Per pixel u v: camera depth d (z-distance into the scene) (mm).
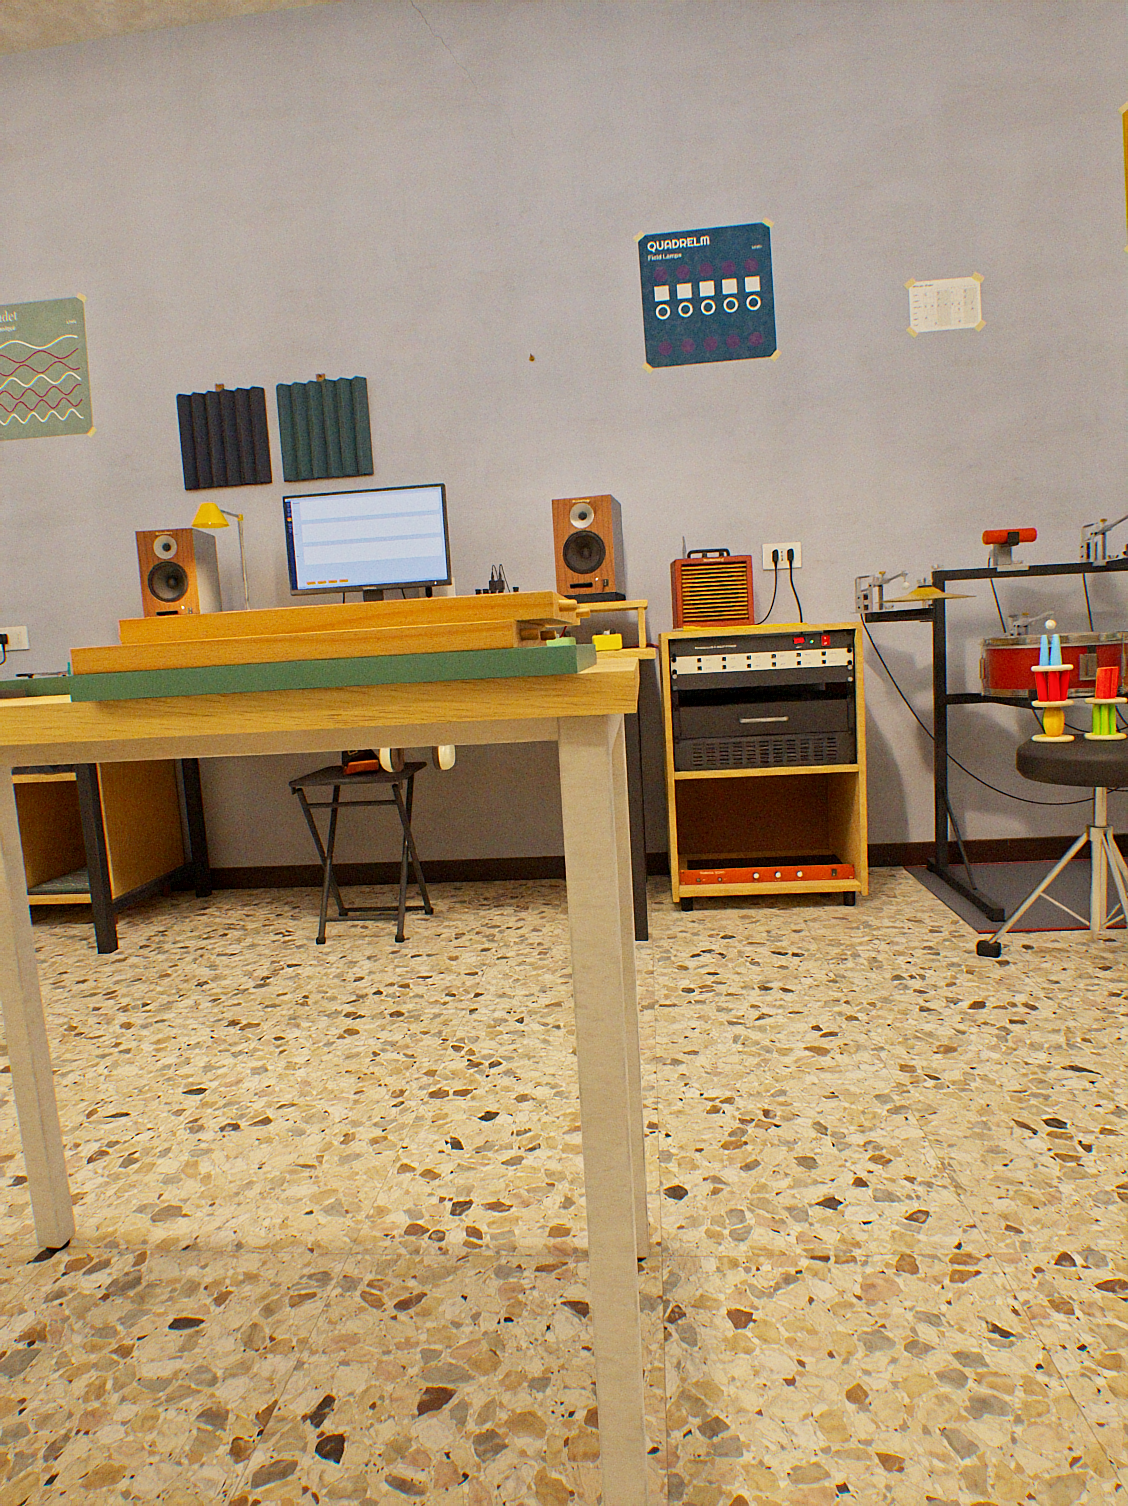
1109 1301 981
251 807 3064
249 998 2066
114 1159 1402
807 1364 928
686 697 2840
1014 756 2827
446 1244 1159
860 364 2729
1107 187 2608
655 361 2779
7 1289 1104
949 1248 1090
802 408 2759
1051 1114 1375
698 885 2548
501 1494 799
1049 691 1890
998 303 2674
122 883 2712
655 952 2224
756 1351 950
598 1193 660
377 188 2789
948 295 2683
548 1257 1123
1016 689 2311
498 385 2829
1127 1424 823
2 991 1132
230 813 3073
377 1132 1448
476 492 2875
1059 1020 1700
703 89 2673
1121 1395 856
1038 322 2670
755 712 2444
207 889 3004
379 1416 892
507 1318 1021
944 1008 1790
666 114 2691
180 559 2660
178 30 2781
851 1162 1287
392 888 2986
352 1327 1019
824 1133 1368
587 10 2673
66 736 622
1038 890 1976
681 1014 1844
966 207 2649
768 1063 1608
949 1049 1614
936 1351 932
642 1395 684
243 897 2975
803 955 2140
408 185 2780
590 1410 887
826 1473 800
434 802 3007
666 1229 1165
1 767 1113
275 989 2115
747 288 2730
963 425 2724
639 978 2057
